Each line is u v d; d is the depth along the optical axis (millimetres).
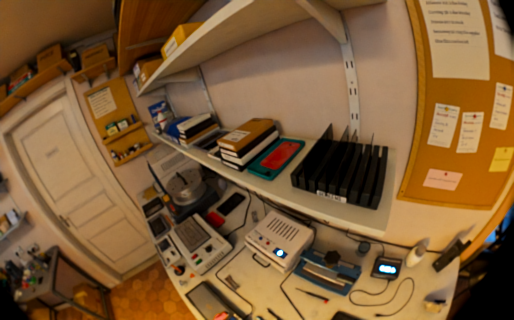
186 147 712
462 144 121
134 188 1244
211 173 1286
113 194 1179
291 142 480
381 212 178
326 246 487
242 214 811
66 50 723
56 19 397
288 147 461
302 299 319
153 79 583
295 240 487
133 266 1209
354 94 320
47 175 719
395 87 245
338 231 524
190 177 946
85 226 928
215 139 685
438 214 186
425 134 208
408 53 191
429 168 210
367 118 327
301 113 476
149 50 849
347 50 287
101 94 1013
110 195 1158
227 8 188
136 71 944
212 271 521
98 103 1003
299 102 464
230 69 613
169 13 497
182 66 567
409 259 216
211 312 323
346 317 182
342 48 293
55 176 782
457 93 116
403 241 301
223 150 461
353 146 292
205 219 838
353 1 184
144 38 629
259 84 545
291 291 363
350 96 330
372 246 382
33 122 623
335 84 358
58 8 342
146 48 786
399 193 292
